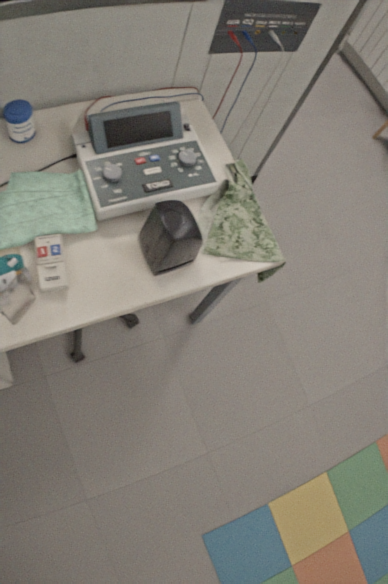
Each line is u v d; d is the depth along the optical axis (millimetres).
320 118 2215
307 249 1859
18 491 1281
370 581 1371
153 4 789
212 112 1268
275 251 938
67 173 909
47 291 798
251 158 1667
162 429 1459
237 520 1383
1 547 1199
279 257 934
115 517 1316
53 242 816
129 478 1375
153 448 1429
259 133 1492
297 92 1303
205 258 901
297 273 1802
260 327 1675
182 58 987
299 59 1131
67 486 1323
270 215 1883
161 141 924
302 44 1066
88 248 855
